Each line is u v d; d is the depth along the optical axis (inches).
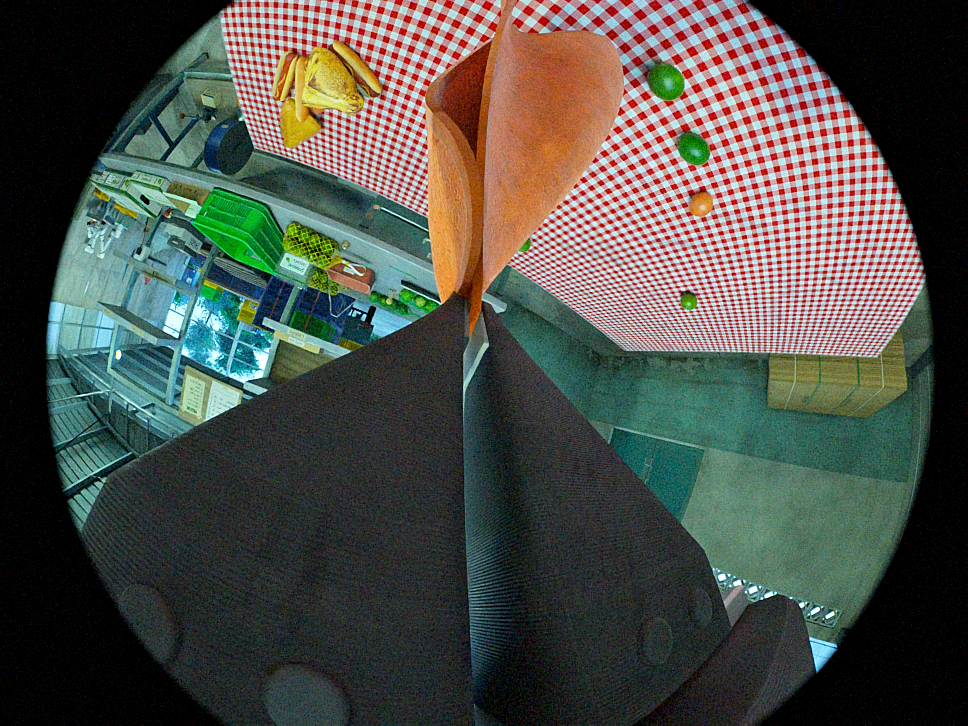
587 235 22.09
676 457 92.02
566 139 2.97
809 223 6.54
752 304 18.08
